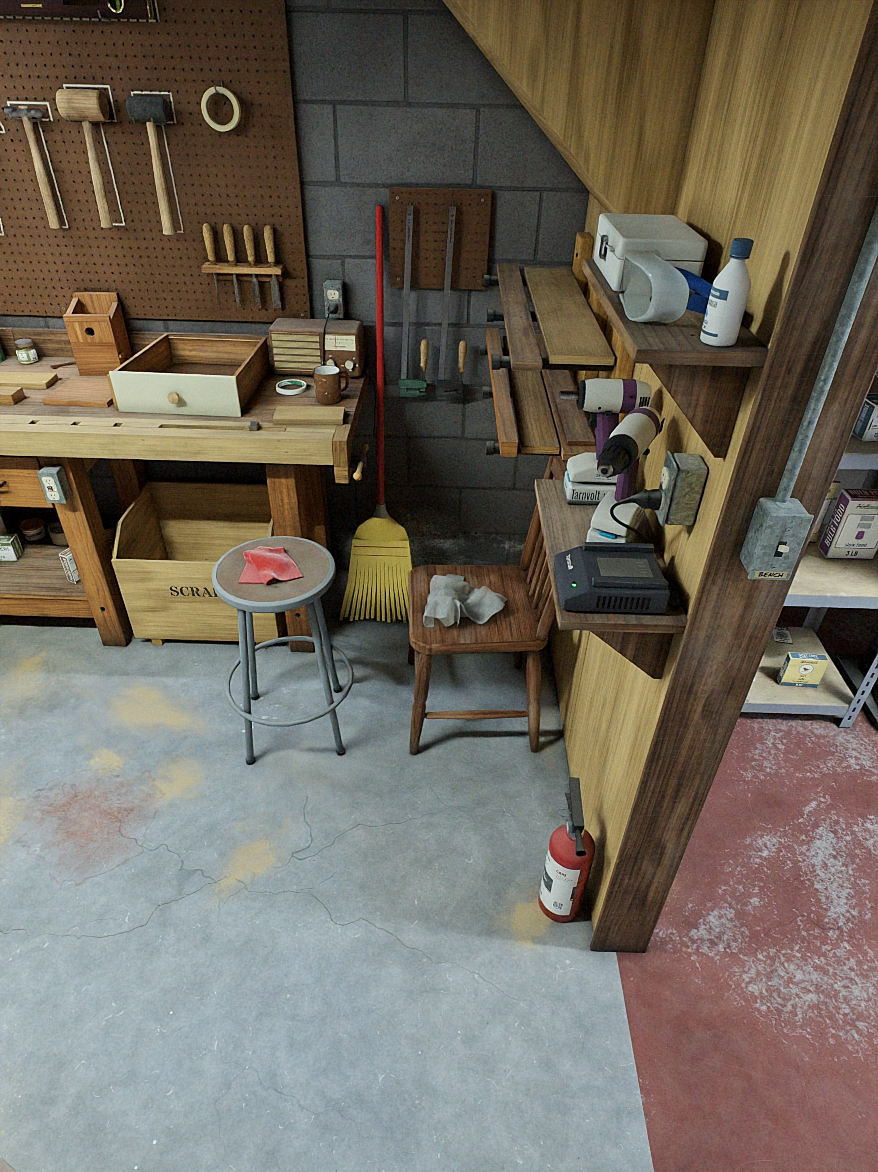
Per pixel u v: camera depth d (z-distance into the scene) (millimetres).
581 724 2008
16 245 2248
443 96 2009
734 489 979
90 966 1698
